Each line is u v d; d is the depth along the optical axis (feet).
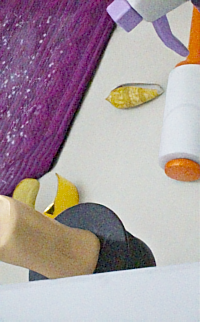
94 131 2.510
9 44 2.998
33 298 0.467
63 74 2.681
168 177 2.210
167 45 1.449
